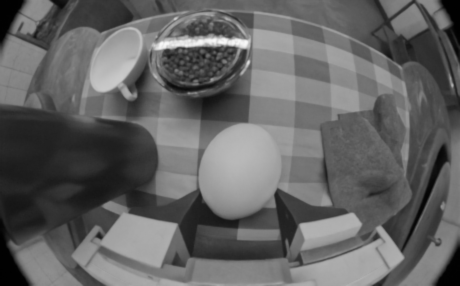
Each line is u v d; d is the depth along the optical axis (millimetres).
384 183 113
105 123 91
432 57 425
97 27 602
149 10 1062
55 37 310
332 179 137
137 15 955
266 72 154
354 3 1014
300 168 154
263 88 154
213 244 158
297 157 154
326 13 1029
